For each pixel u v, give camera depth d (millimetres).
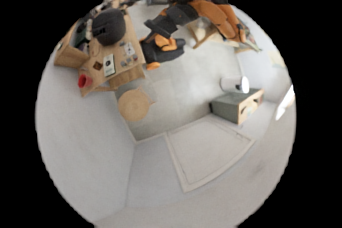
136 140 1489
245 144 594
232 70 1431
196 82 1383
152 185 604
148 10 675
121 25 244
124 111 760
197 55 1233
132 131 1428
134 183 649
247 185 157
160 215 240
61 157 129
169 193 490
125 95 721
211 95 1506
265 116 671
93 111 601
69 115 290
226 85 1311
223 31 142
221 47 1218
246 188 143
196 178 558
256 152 377
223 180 414
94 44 320
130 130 1416
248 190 118
